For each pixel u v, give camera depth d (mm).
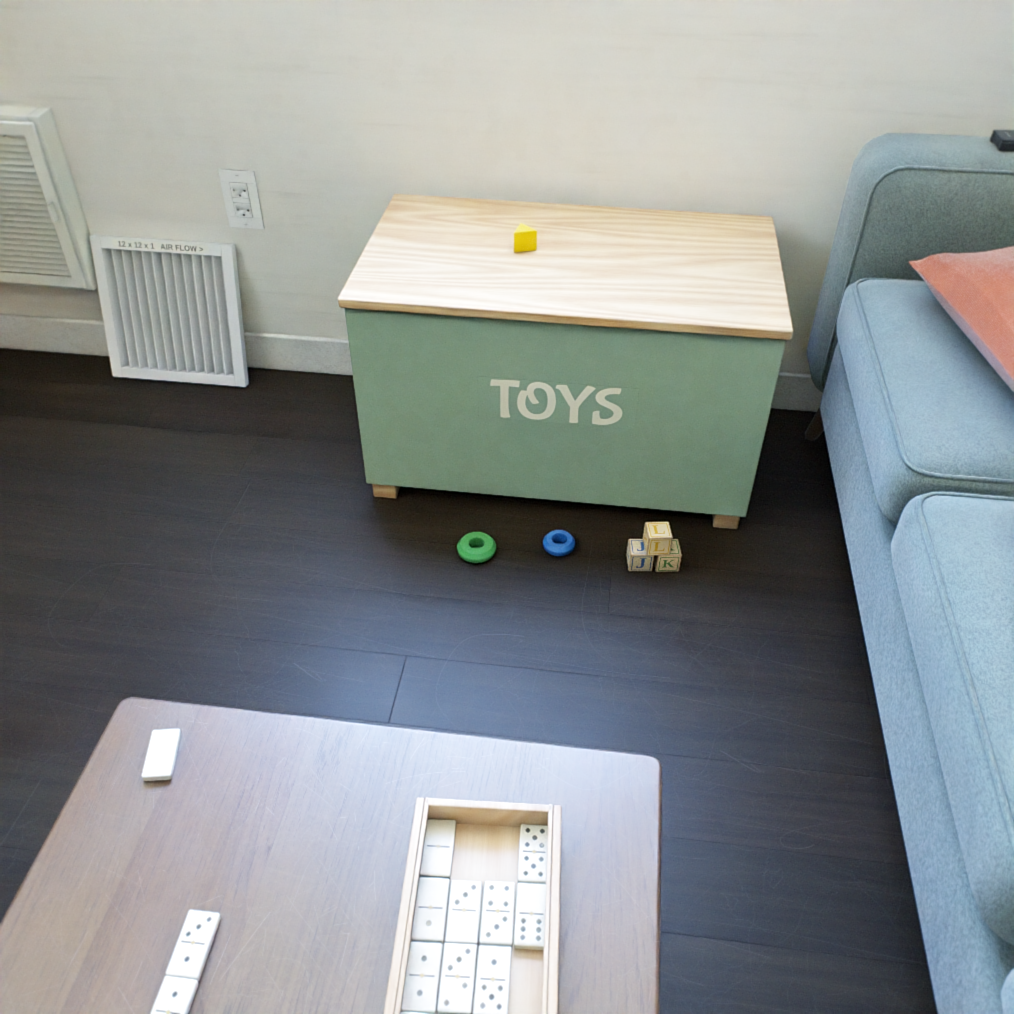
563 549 1616
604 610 1537
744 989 1097
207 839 770
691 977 1107
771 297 1458
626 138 1646
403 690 1414
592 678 1433
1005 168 1421
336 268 1887
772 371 1451
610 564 1616
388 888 740
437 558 1624
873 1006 1084
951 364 1309
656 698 1406
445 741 841
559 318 1422
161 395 1982
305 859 757
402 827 779
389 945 707
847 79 1538
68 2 1614
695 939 1140
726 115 1599
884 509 1210
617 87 1592
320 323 1978
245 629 1502
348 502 1732
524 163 1698
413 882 712
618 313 1419
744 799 1281
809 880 1196
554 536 1640
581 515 1709
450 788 806
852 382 1408
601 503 1672
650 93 1591
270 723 854
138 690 1411
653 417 1536
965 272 1313
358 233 1830
